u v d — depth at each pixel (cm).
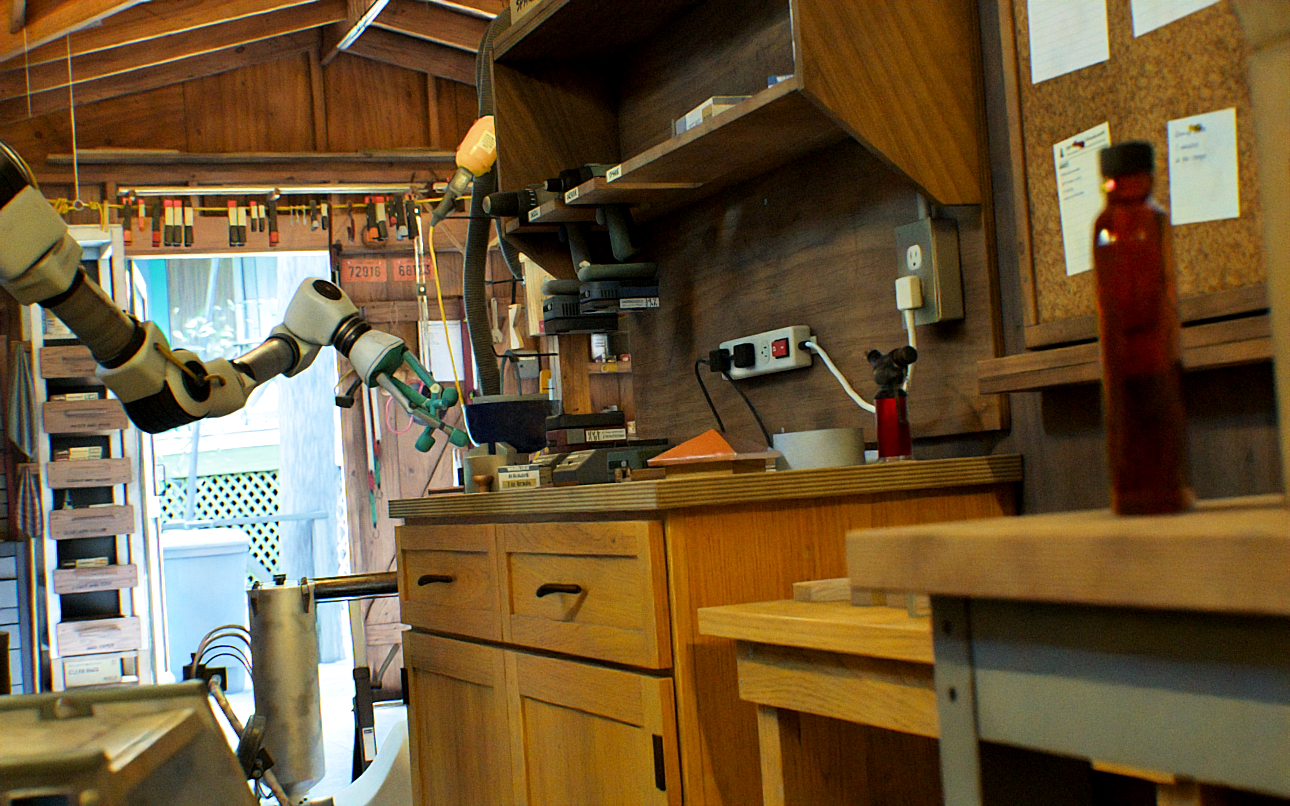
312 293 281.1
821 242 269.1
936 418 242.0
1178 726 94.8
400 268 862.9
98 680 754.0
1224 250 188.8
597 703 231.1
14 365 721.1
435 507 296.3
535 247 333.3
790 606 198.6
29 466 722.8
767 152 266.8
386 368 280.8
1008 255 227.4
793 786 200.3
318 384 1108.9
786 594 216.7
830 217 266.2
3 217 228.9
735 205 295.6
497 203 318.5
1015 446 228.2
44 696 144.5
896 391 226.1
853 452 229.1
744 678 202.5
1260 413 187.0
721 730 212.8
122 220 807.8
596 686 231.1
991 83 228.8
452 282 871.6
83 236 735.1
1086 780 115.2
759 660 198.7
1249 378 188.2
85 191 811.7
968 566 104.6
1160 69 196.7
